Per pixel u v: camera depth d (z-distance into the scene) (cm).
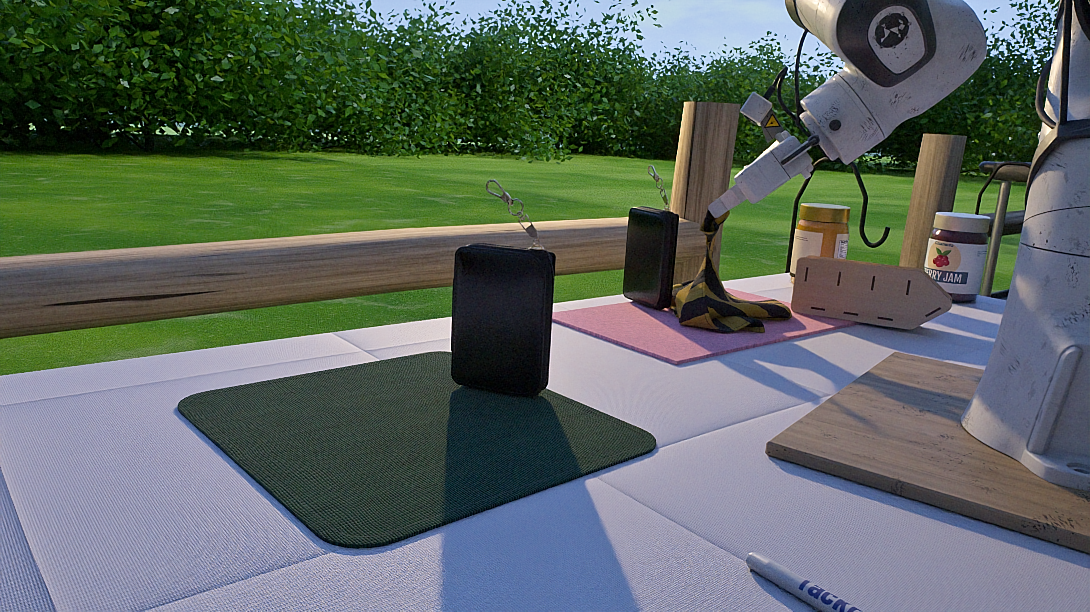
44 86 1207.9
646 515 45.7
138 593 36.0
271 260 99.3
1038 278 54.2
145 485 46.0
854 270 94.6
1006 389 55.9
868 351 83.7
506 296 61.4
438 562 39.7
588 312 92.2
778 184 81.4
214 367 67.0
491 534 42.7
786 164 80.8
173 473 47.6
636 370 72.7
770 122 88.6
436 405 60.4
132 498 44.4
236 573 37.9
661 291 93.7
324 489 46.2
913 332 93.2
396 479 47.9
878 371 73.0
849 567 41.5
